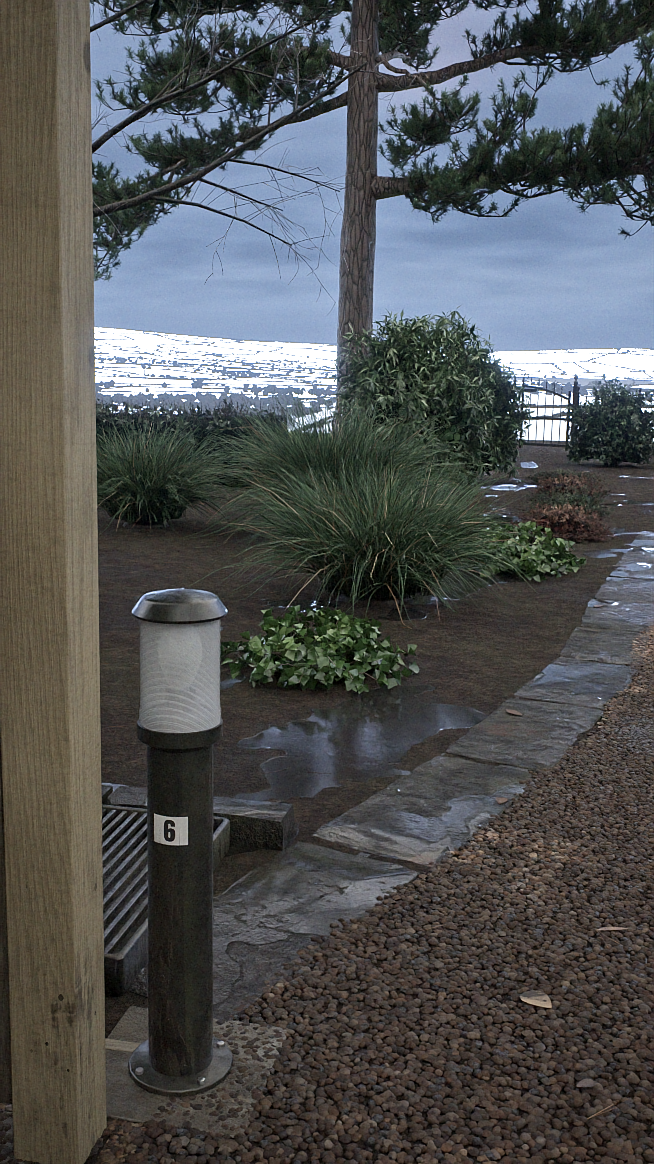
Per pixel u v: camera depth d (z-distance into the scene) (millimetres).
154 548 6252
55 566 1307
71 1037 1413
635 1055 1709
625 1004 1846
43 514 1299
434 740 3145
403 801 2695
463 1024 1783
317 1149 1488
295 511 4845
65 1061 1421
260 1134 1520
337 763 2948
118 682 3644
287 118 7915
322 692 3581
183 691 1545
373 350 8408
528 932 2082
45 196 1234
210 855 1592
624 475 11170
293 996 1858
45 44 1205
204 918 1594
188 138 15698
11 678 1344
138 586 5194
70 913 1382
